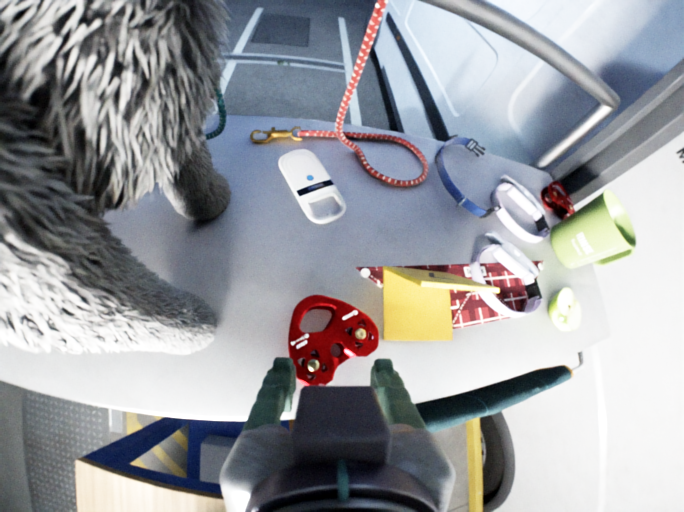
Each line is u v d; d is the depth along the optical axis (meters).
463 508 0.856
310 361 0.251
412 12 1.735
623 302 0.522
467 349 0.330
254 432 0.089
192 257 0.290
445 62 1.388
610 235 0.330
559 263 0.449
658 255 0.424
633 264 0.499
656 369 0.388
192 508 0.229
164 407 0.219
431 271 0.347
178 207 0.277
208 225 0.310
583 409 0.577
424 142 0.470
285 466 0.072
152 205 0.300
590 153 0.450
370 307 0.321
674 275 0.376
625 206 0.521
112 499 0.195
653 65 0.353
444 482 0.067
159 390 0.224
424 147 0.464
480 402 0.359
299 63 2.621
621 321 0.521
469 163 0.482
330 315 0.306
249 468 0.068
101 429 0.658
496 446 0.921
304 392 0.093
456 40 1.243
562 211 0.505
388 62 2.312
